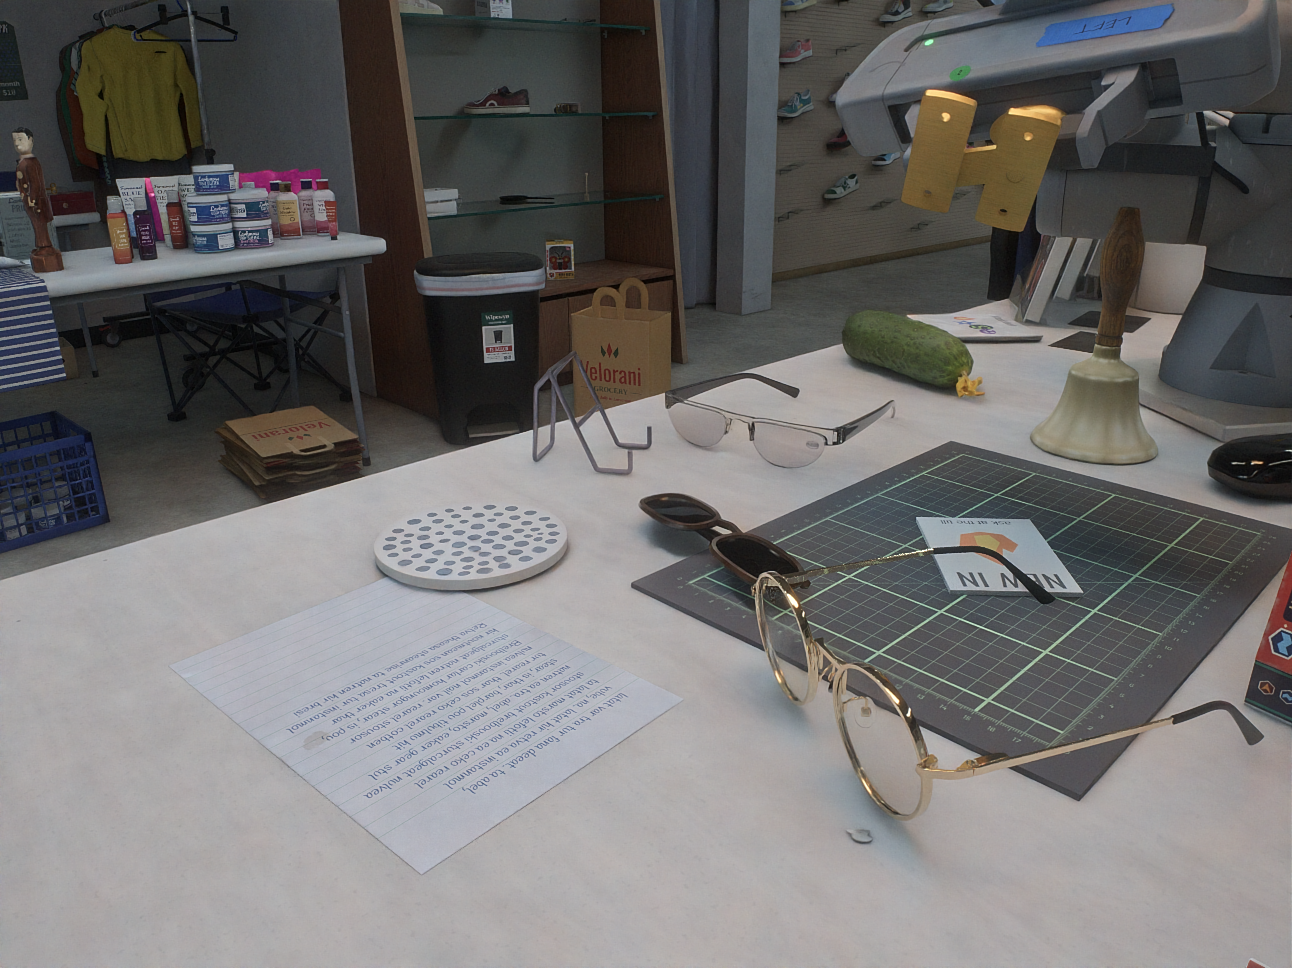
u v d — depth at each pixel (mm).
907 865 293
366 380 4041
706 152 5393
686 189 5330
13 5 4373
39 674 396
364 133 3577
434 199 3548
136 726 362
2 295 2340
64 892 282
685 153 5263
